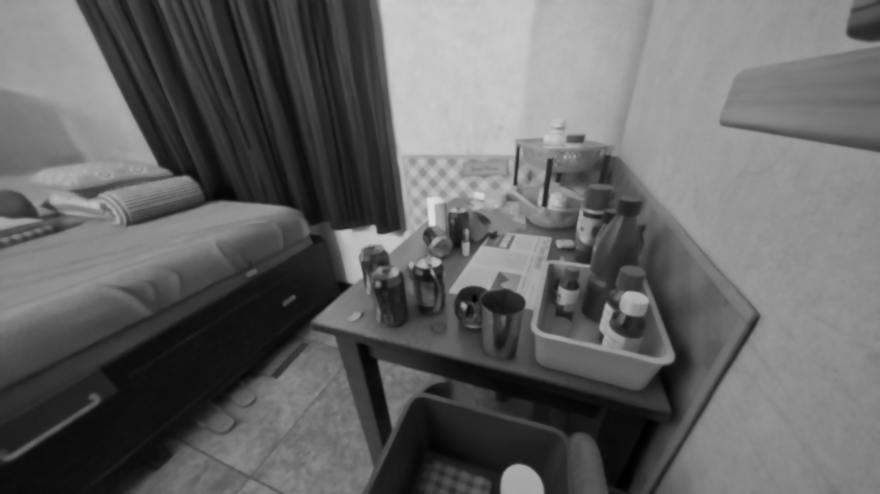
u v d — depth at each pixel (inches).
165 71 58.04
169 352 40.29
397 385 51.87
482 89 44.68
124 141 75.10
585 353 16.10
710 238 15.41
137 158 77.84
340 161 55.20
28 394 29.67
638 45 36.36
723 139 15.45
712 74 17.60
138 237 47.51
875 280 7.53
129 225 52.79
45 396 30.86
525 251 32.14
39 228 49.69
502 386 21.74
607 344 16.66
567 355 16.70
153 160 80.97
